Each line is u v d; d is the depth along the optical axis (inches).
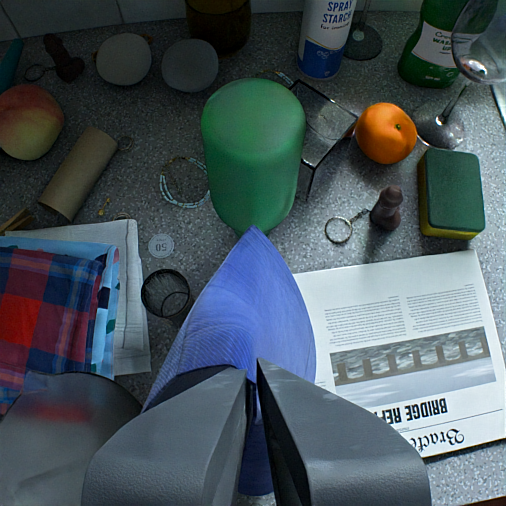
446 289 17.81
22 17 20.87
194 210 19.03
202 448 2.92
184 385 8.74
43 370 16.03
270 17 22.54
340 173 19.68
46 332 16.33
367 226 18.93
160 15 22.22
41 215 18.87
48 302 16.69
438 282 17.89
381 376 16.72
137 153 19.85
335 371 16.77
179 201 19.15
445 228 17.77
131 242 17.84
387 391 16.55
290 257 18.45
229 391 4.17
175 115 20.50
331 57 19.71
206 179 19.48
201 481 2.56
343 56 21.78
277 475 4.13
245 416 4.93
